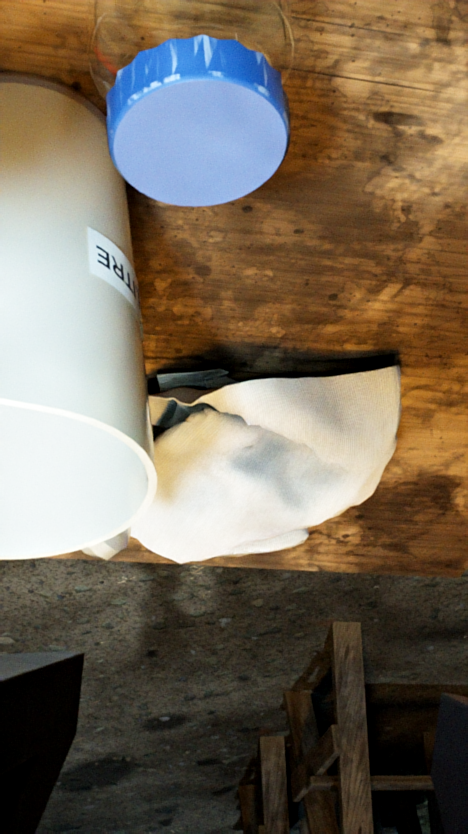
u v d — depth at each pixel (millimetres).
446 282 630
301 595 2876
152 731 3505
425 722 3613
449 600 2958
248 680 3260
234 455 661
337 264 612
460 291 636
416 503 810
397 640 3124
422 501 809
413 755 3839
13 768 129
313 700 3408
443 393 710
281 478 670
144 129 371
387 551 861
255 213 578
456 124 543
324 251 603
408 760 3874
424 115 537
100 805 4000
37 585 2736
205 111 367
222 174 388
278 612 2940
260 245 596
